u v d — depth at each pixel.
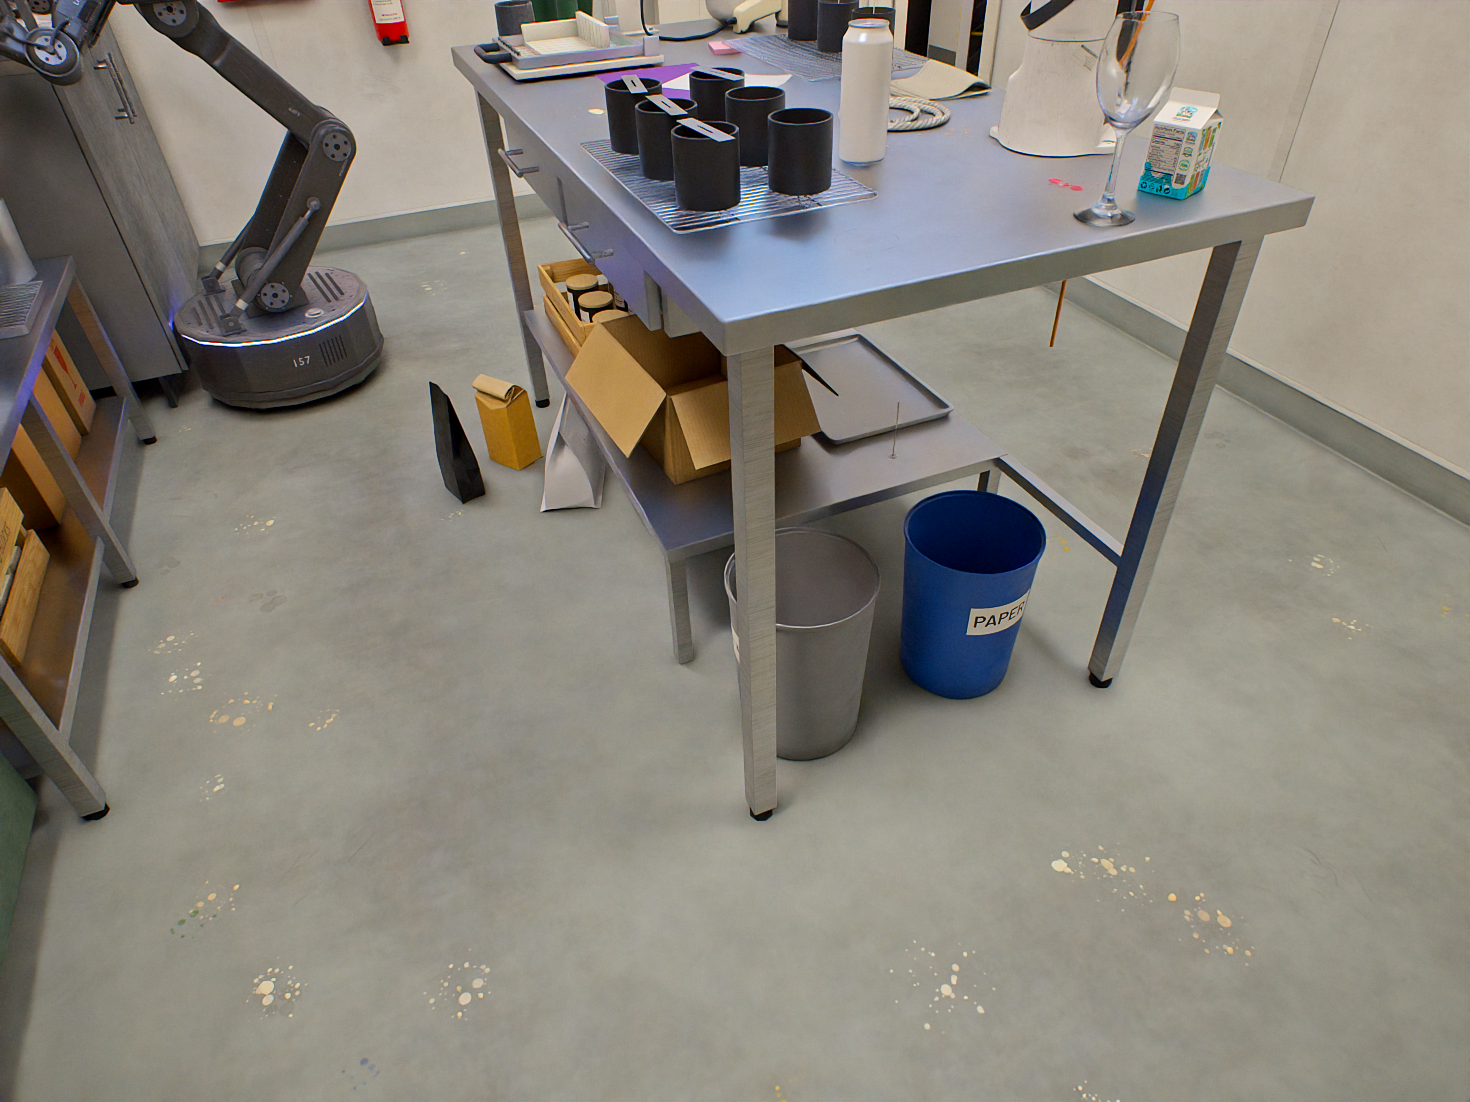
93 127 2.332
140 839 1.517
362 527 2.174
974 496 1.667
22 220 2.263
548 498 2.173
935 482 1.778
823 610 1.653
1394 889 1.382
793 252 1.041
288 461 2.410
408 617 1.922
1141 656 1.772
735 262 1.023
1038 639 1.816
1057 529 2.088
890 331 2.900
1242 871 1.413
